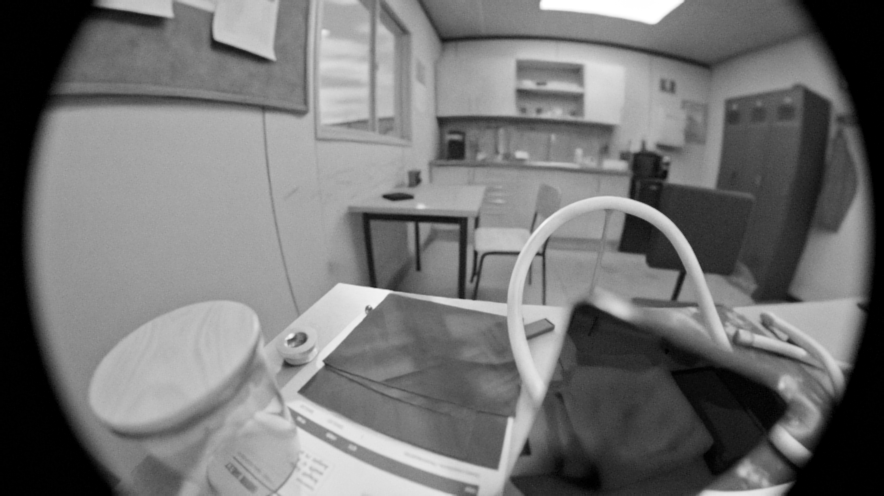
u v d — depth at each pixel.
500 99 2.424
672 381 0.051
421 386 0.210
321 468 0.128
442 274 2.046
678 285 0.783
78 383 0.152
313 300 0.938
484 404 0.192
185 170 0.414
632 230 2.306
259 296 0.668
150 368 0.070
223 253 0.542
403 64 1.741
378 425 0.170
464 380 0.217
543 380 0.216
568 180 2.308
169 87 0.317
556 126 2.660
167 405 0.057
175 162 0.386
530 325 0.289
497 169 2.420
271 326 0.712
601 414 0.071
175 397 0.062
